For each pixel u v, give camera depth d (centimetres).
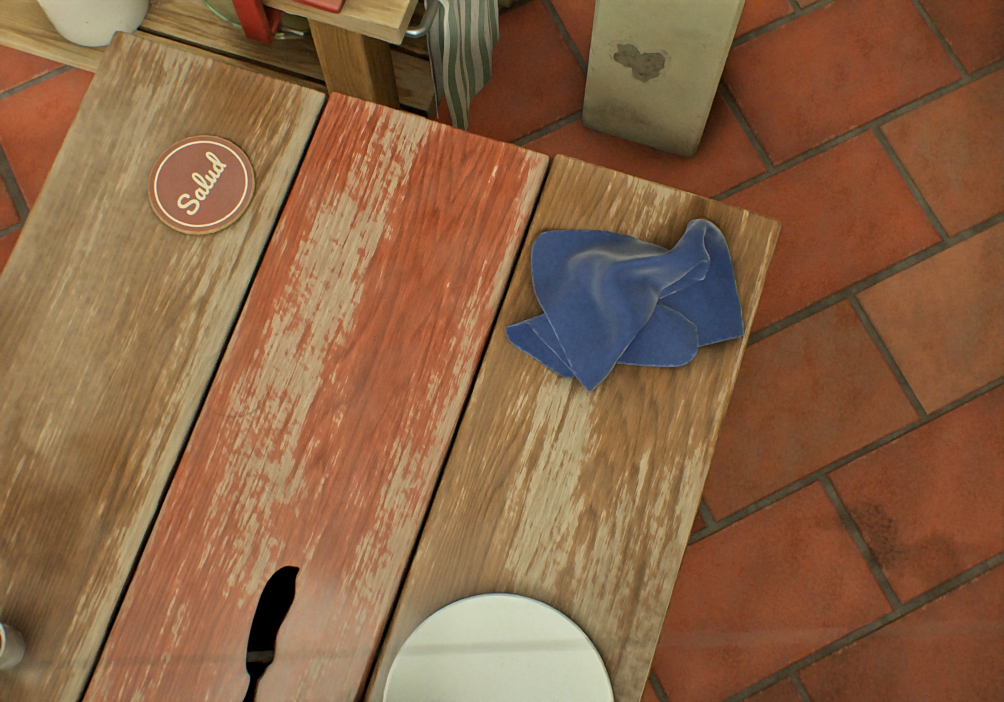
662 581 100.1
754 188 208.4
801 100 212.6
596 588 100.0
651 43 180.3
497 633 98.4
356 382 104.9
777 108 212.3
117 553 101.2
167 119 111.5
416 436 103.6
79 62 187.0
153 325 106.4
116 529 101.7
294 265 107.7
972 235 206.1
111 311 106.7
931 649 188.0
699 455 102.9
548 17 217.4
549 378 104.7
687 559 192.0
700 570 191.5
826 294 203.3
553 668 97.6
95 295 107.1
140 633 99.5
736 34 216.1
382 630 99.5
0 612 100.0
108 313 106.7
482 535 101.3
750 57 214.9
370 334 106.0
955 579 191.1
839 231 206.2
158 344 105.9
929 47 215.1
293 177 110.4
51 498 102.5
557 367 104.4
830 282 203.8
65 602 100.2
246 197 109.0
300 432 103.8
